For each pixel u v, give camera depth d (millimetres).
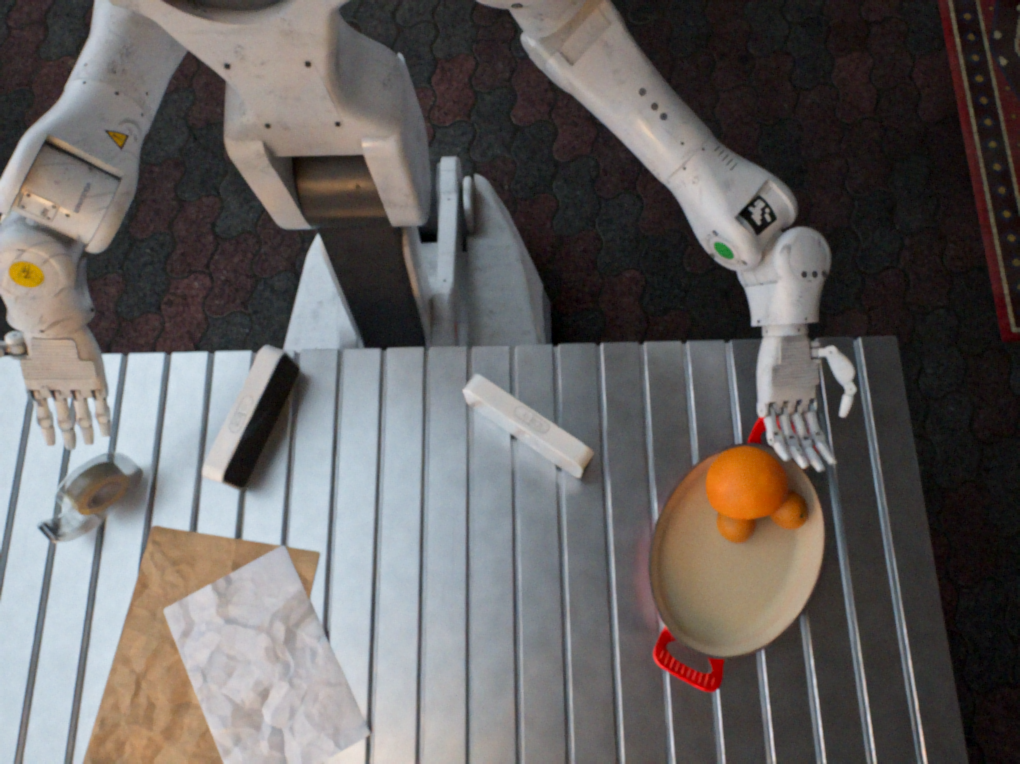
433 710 939
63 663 956
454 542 996
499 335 1521
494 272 1560
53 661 957
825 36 2180
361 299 1192
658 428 1038
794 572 975
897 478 1017
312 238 2009
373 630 977
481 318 1531
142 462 1028
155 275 1979
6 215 749
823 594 975
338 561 990
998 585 1749
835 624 965
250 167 869
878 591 976
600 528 1000
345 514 1007
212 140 2093
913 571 983
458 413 1045
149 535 999
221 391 1056
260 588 978
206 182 2056
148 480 1021
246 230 2016
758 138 2088
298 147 857
